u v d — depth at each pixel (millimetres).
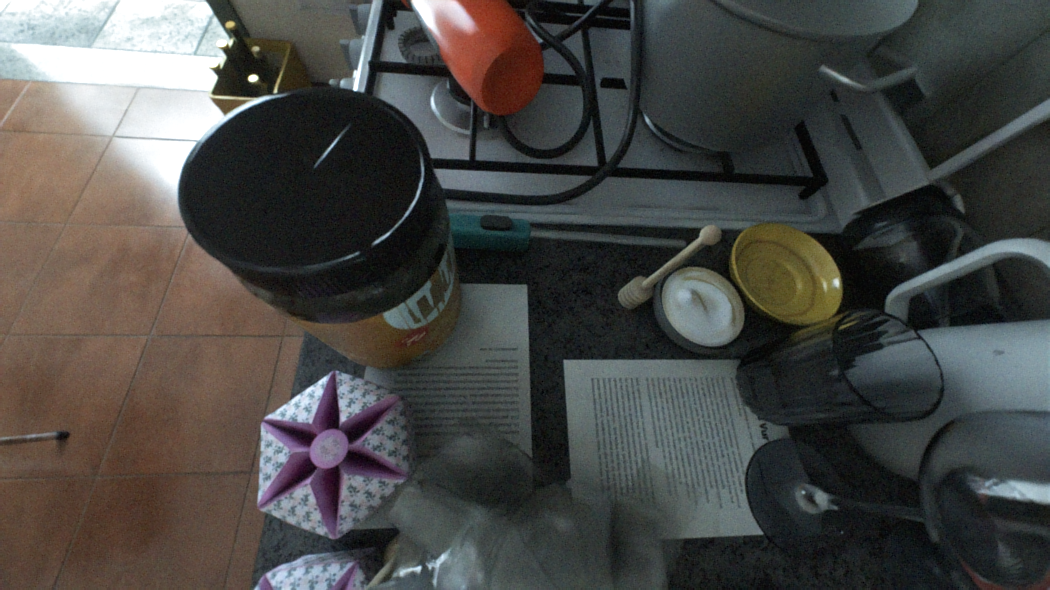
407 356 236
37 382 1025
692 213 370
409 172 147
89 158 1309
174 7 1640
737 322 289
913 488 285
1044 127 300
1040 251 201
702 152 411
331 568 196
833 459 287
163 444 996
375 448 212
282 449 208
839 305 312
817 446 290
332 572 195
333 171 144
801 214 390
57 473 950
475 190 363
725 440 284
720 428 288
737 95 303
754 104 307
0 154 1283
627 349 306
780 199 396
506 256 329
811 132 423
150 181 1297
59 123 1354
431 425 269
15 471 944
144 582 884
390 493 213
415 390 277
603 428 279
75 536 907
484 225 299
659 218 371
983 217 336
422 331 213
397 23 447
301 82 1360
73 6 1586
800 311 323
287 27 1261
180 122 1405
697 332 282
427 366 285
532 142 394
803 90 296
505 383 286
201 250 1217
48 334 1076
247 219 133
